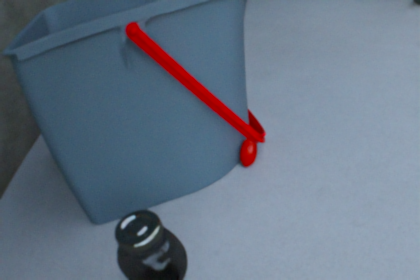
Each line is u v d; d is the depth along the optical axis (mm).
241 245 438
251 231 458
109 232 438
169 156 464
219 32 447
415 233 458
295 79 819
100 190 425
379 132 645
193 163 490
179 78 408
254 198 508
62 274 368
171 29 389
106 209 442
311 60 909
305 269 412
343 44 1002
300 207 495
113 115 394
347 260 424
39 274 360
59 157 373
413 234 457
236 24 482
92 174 409
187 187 501
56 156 372
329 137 632
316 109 709
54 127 353
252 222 470
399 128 656
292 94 760
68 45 324
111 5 548
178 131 455
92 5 527
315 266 416
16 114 700
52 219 445
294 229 463
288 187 528
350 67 872
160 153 454
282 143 617
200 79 447
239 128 494
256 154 560
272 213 485
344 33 1082
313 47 984
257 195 513
